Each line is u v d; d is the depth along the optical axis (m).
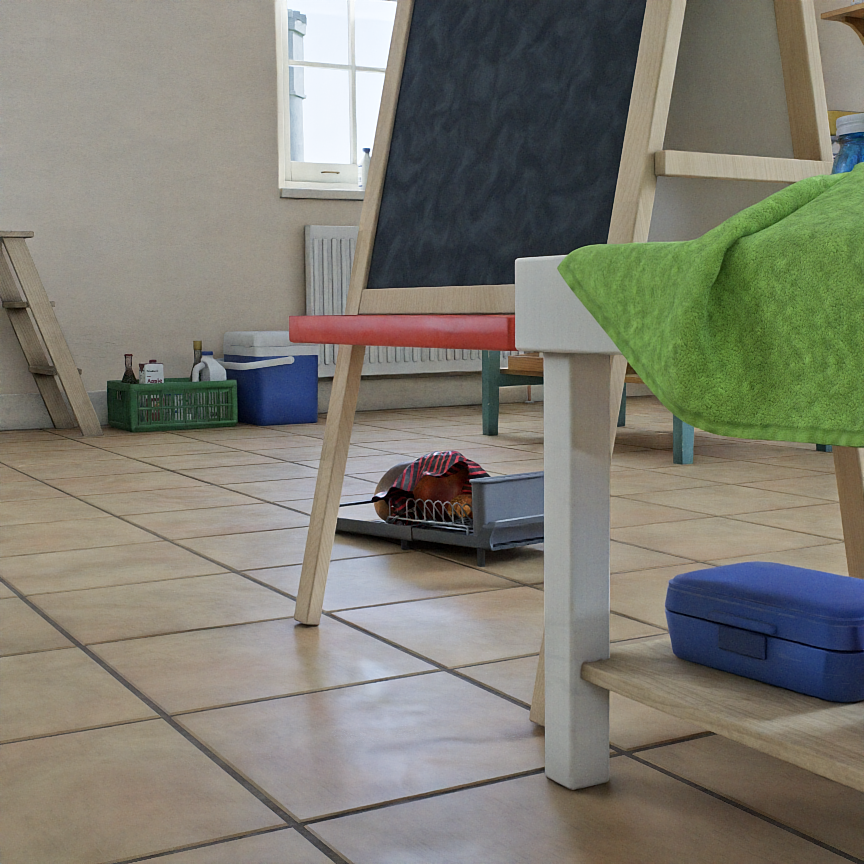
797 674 1.067
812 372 0.865
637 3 1.399
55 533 2.567
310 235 5.218
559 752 1.188
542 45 1.533
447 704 1.440
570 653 1.165
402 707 1.431
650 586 2.026
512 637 1.726
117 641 1.736
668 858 1.033
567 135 1.467
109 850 1.061
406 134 1.767
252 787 1.202
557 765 1.192
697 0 1.576
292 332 1.724
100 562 2.269
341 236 5.283
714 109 1.600
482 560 2.189
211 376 4.790
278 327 5.277
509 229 1.534
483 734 1.338
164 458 3.832
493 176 1.578
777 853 1.040
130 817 1.129
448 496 2.347
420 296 1.664
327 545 1.794
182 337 5.085
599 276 1.045
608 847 1.056
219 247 5.131
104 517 2.768
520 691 1.484
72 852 1.057
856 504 1.572
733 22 1.539
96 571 2.191
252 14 5.123
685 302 0.924
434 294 1.637
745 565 1.221
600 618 1.176
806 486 3.099
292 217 5.270
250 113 5.150
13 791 1.193
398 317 1.497
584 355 1.146
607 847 1.056
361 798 1.167
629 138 1.367
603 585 1.175
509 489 2.224
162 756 1.283
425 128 1.728
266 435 4.481
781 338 0.887
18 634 1.771
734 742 1.304
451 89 1.688
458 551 2.333
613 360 1.339
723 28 1.554
